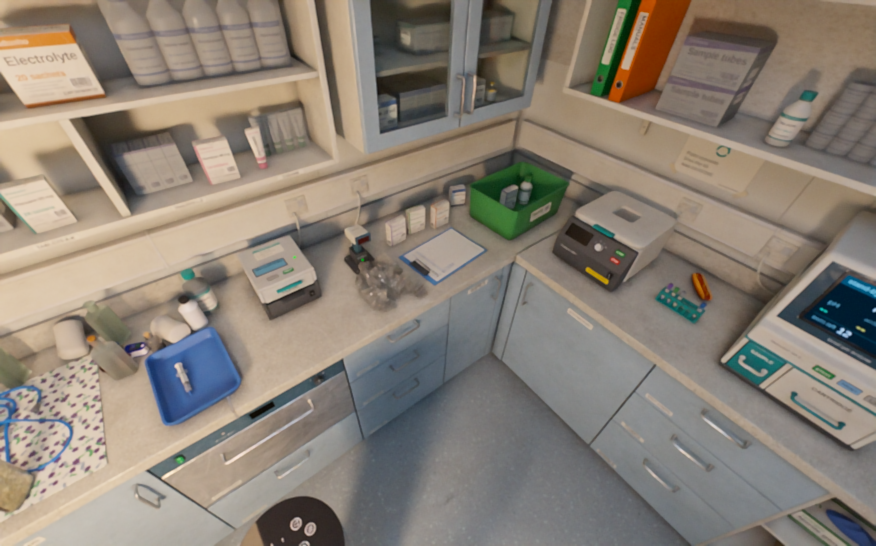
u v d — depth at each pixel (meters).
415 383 1.753
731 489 1.221
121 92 0.854
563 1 1.574
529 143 1.977
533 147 1.966
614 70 1.306
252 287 1.343
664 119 1.192
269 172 1.116
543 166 1.995
